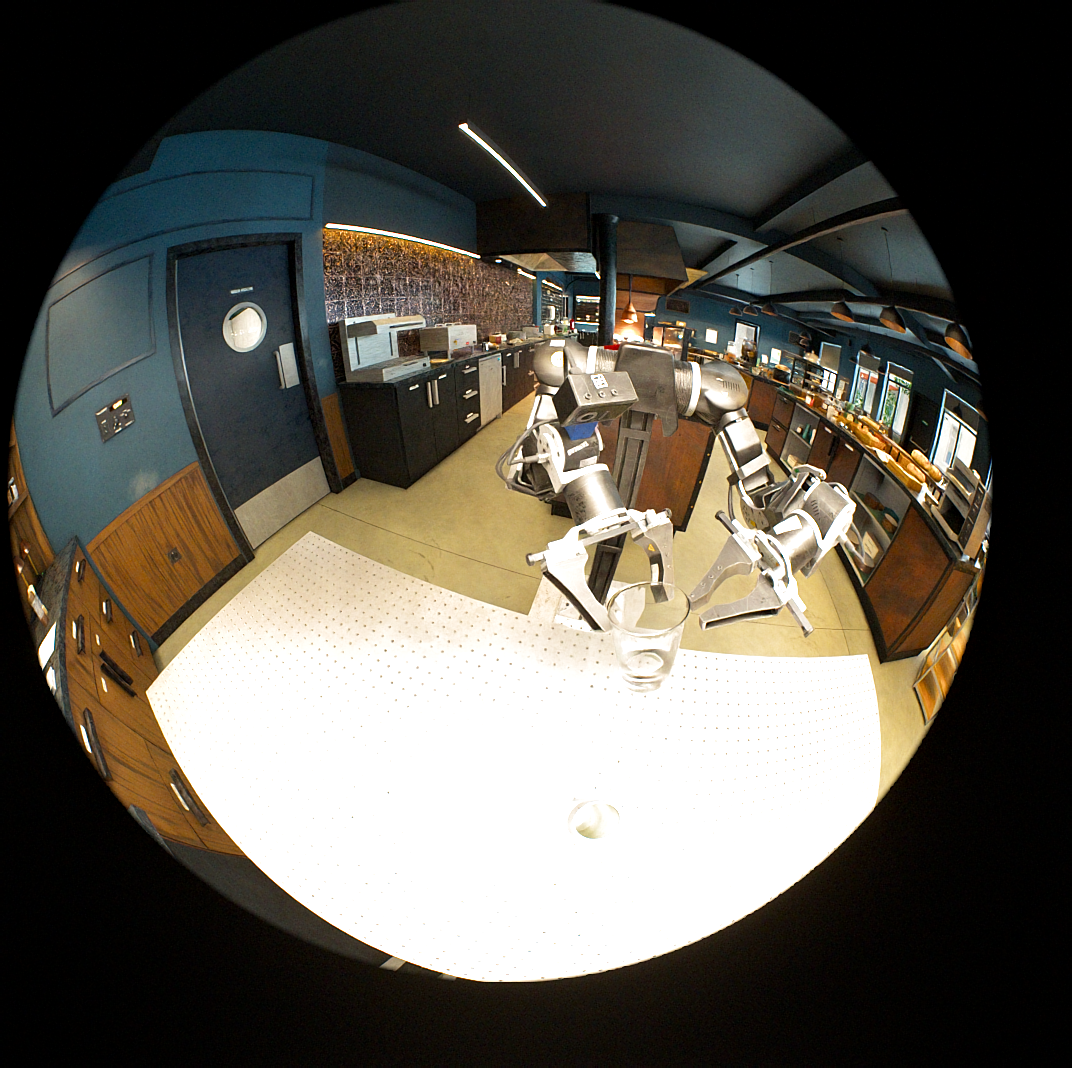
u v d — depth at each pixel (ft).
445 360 8.549
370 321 5.832
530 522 6.702
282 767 0.845
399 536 6.323
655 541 0.949
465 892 0.424
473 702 1.389
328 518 6.849
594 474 0.974
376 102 2.261
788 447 8.412
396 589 2.096
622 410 0.890
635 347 1.430
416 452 7.714
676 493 5.365
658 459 5.222
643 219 8.380
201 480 4.026
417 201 7.083
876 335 6.349
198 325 3.266
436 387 7.730
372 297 7.187
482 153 5.538
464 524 6.679
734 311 15.836
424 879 0.472
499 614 1.923
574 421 0.892
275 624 1.692
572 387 0.798
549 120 3.620
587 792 0.904
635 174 5.859
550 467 1.074
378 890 0.351
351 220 5.383
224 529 4.651
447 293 10.354
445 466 9.072
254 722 1.022
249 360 4.698
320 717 1.190
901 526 2.087
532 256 13.732
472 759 1.100
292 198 3.590
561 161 5.893
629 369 1.501
